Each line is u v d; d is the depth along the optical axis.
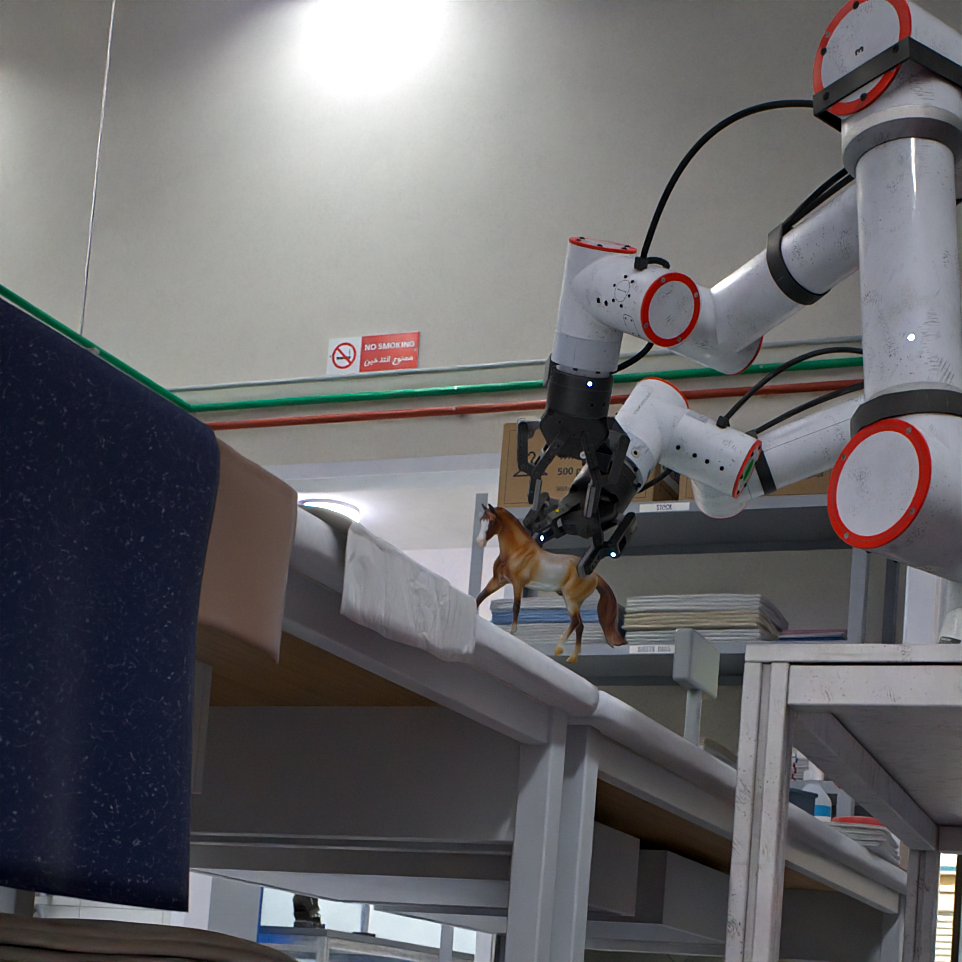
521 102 5.295
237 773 1.911
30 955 1.411
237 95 5.669
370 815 1.848
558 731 1.788
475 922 3.115
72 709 1.009
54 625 0.985
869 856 2.996
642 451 2.326
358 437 5.385
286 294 5.529
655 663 4.775
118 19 5.871
